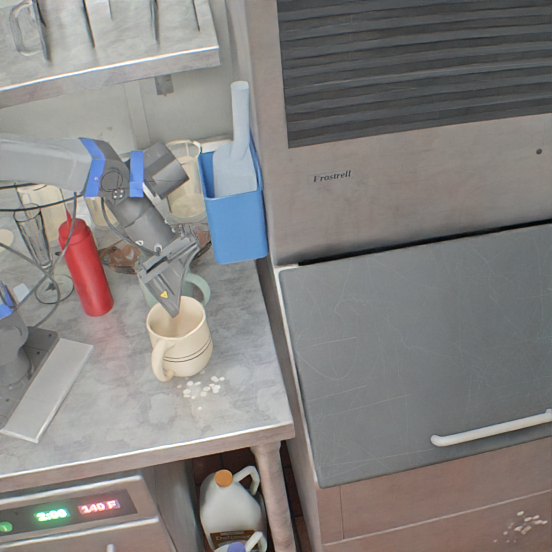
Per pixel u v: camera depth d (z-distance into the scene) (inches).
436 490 53.88
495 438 50.21
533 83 43.60
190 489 74.68
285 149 42.99
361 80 40.84
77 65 43.09
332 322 48.61
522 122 45.49
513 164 47.64
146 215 43.48
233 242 47.02
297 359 48.29
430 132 44.51
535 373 50.66
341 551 56.97
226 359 48.11
